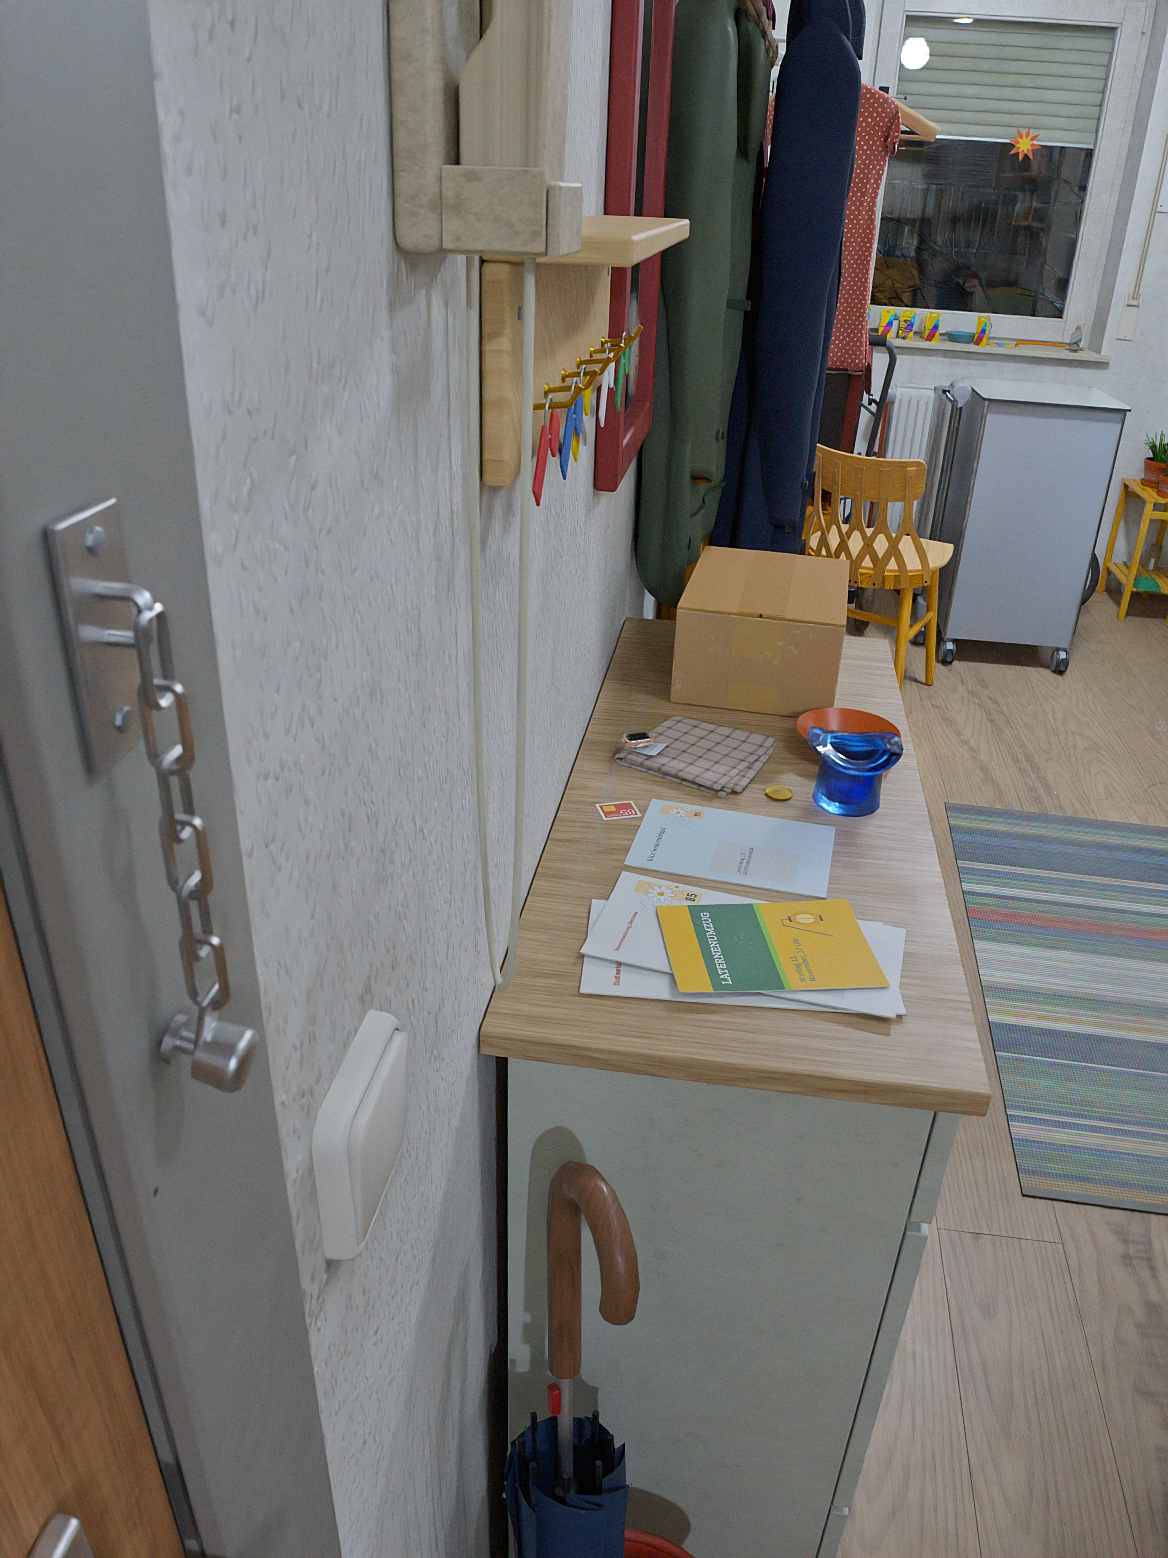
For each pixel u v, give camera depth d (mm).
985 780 3097
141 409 235
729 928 837
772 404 1436
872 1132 739
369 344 404
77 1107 261
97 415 219
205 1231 310
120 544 227
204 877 250
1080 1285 1657
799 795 1037
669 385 1321
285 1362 387
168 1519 336
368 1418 556
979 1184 1828
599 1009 761
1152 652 4035
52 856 227
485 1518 1010
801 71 1261
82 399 214
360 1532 561
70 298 206
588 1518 760
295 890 389
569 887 890
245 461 315
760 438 1474
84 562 215
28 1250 250
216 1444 331
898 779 1072
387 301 418
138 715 241
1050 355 4239
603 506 1113
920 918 869
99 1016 247
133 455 234
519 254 411
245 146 292
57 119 195
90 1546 288
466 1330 814
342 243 367
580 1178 687
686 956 805
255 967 329
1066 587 3686
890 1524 1342
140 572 243
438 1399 733
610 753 1098
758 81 1199
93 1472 287
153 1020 269
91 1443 285
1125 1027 2182
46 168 194
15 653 206
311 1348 454
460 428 543
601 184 891
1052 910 2536
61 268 202
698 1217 799
